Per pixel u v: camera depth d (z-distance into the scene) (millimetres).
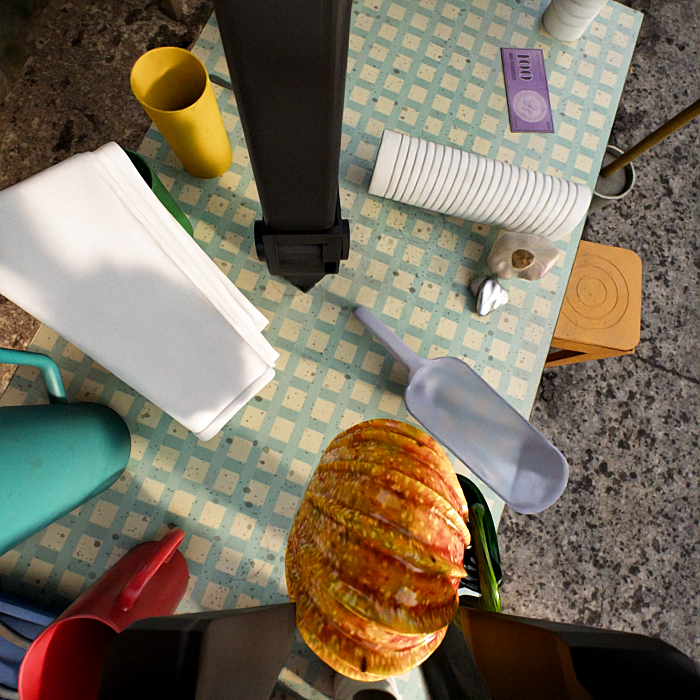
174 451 318
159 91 298
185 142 298
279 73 116
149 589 250
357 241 361
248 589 306
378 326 320
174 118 269
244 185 360
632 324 691
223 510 314
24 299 186
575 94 410
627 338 686
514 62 407
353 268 357
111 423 295
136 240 214
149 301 228
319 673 302
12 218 181
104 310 212
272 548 313
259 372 286
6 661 281
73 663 236
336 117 134
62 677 226
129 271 217
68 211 195
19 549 296
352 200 367
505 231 377
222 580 306
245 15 100
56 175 190
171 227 237
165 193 277
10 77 1090
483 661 107
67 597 294
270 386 333
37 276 188
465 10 414
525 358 358
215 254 347
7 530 186
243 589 306
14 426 206
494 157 389
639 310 696
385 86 391
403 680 306
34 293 188
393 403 340
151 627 80
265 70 115
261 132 137
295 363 338
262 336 313
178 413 250
